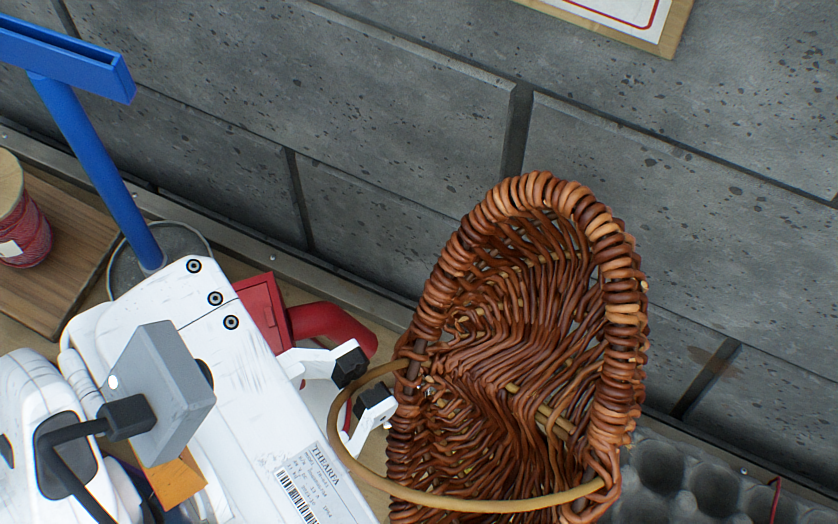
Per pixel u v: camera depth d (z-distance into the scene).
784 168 0.532
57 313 0.916
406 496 0.421
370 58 0.627
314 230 0.915
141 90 0.830
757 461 0.899
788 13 0.441
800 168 0.526
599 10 0.480
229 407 0.453
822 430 0.783
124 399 0.326
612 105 0.554
